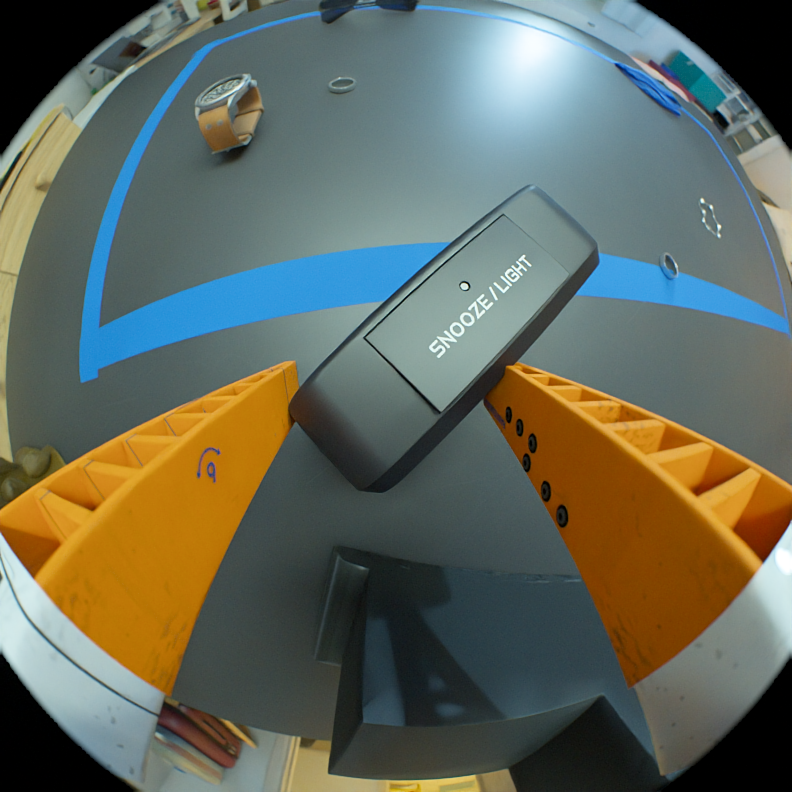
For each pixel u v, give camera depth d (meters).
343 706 0.081
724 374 0.171
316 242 0.153
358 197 0.152
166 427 0.053
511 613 0.121
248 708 0.172
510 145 0.153
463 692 0.066
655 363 0.166
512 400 0.083
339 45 0.137
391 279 0.156
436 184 0.153
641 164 0.156
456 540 0.166
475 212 0.155
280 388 0.090
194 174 0.144
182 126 0.137
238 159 0.146
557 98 0.149
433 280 0.082
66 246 0.136
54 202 0.123
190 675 0.167
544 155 0.154
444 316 0.081
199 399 0.064
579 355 0.163
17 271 0.142
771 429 0.186
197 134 0.140
